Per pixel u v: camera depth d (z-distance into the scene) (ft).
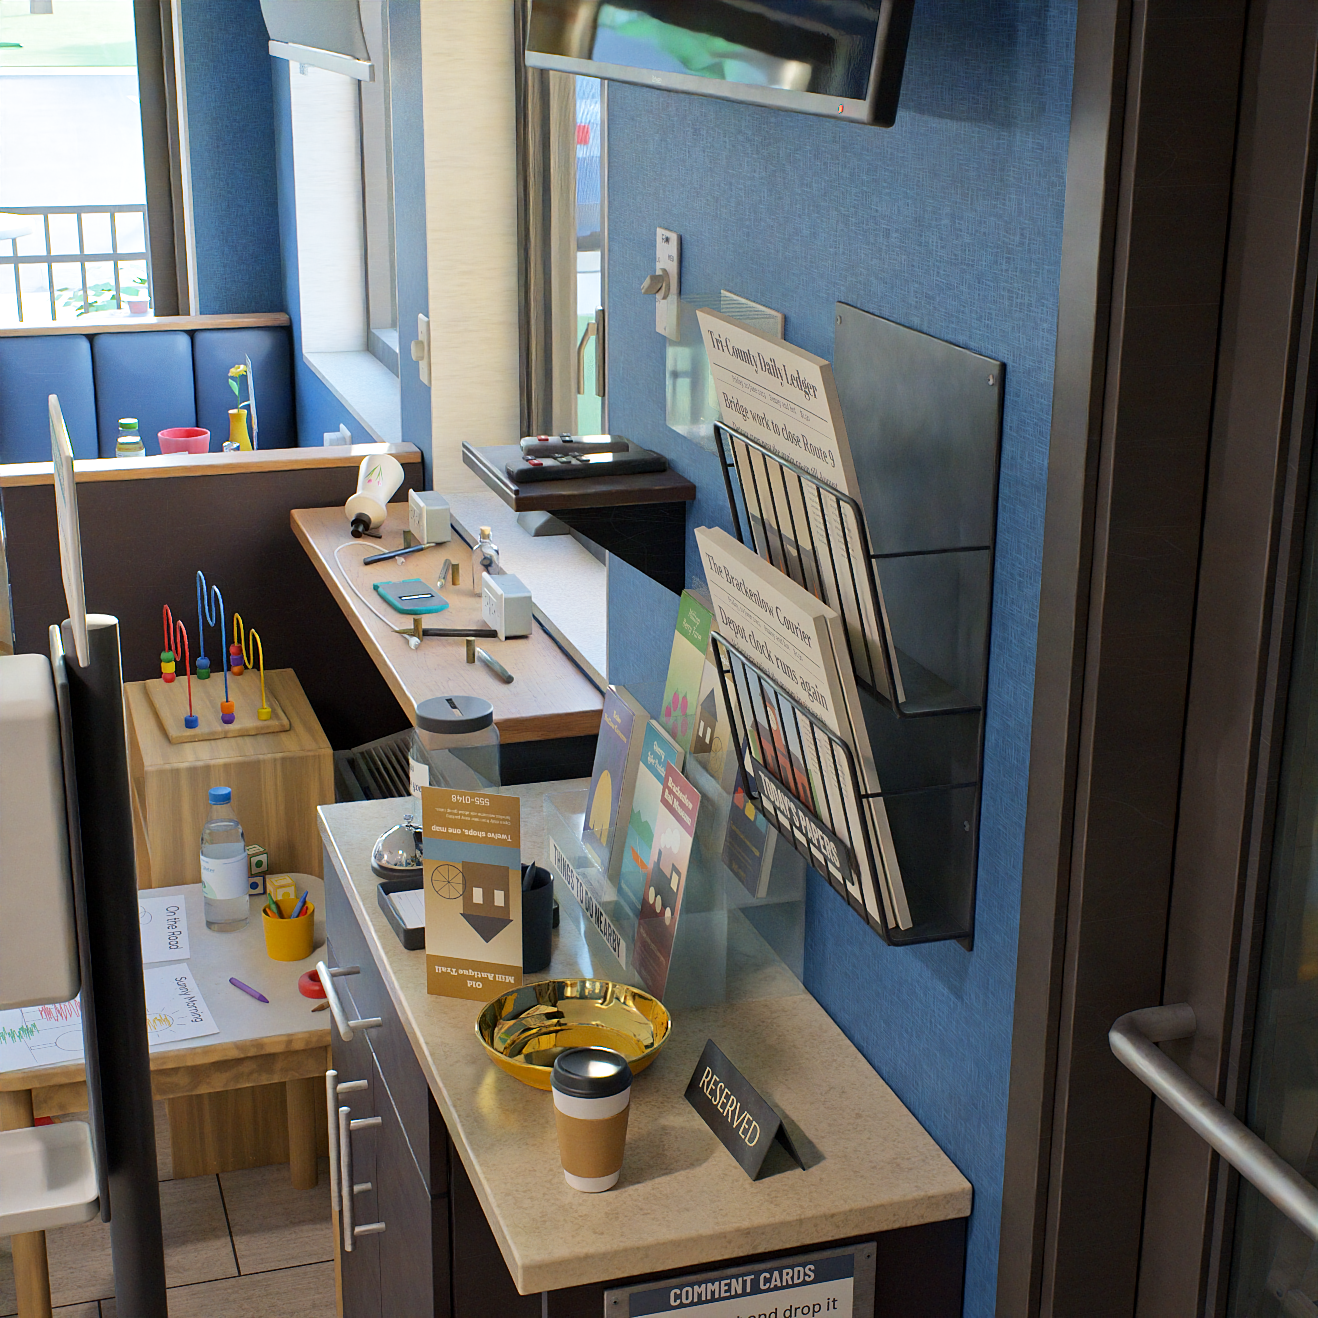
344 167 16.012
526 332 11.698
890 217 5.730
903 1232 5.743
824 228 6.178
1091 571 4.844
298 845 10.573
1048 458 4.993
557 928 7.251
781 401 5.480
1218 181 4.589
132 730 11.504
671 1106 6.120
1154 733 4.956
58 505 4.953
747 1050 6.441
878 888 5.468
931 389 5.529
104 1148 5.003
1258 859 4.793
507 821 6.515
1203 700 4.904
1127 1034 4.945
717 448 6.120
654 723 7.107
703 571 7.511
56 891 4.811
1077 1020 5.131
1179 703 4.953
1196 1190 5.127
